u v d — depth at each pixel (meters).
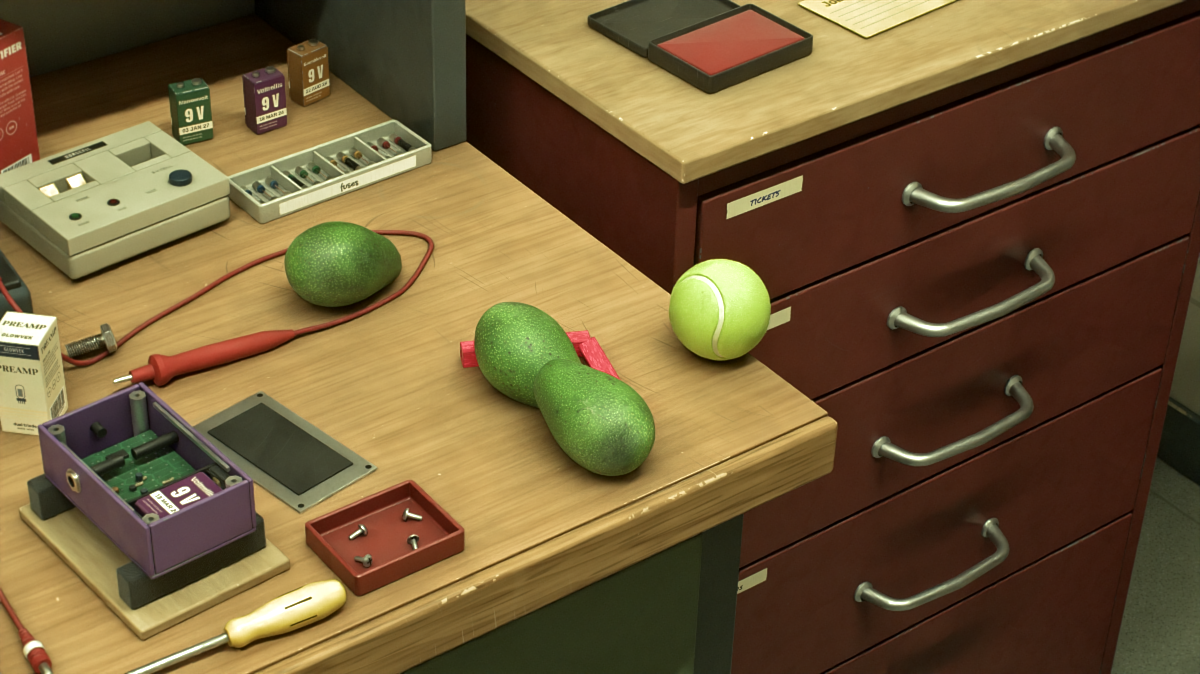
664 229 1.679
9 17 1.757
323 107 1.770
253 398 1.453
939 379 1.965
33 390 1.397
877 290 1.849
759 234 1.724
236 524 1.287
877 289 1.848
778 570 1.957
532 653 1.442
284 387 1.467
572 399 1.381
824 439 1.452
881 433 1.951
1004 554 2.096
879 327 1.875
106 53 1.826
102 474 1.308
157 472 1.323
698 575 1.510
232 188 1.643
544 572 1.345
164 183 1.593
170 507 1.267
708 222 1.681
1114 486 2.242
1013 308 1.898
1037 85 1.846
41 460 1.397
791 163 1.716
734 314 1.464
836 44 1.774
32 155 1.650
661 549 1.404
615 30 1.776
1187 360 2.830
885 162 1.774
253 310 1.538
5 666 1.247
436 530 1.347
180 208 1.585
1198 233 2.112
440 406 1.455
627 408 1.376
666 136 1.648
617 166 1.703
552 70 1.726
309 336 1.515
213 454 1.301
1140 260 2.070
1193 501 2.843
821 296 1.807
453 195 1.668
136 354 1.492
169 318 1.527
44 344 1.386
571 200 1.773
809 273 1.784
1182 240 2.098
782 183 1.710
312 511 1.365
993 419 2.048
